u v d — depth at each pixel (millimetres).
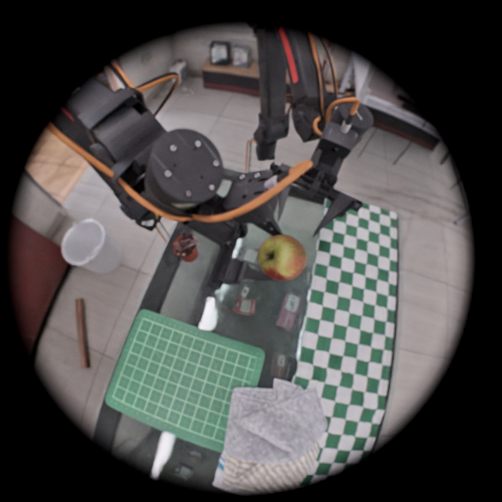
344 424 378
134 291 1391
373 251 520
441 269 1489
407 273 1474
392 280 492
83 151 160
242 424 337
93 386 1162
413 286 1437
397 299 486
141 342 431
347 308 466
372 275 496
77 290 1381
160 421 376
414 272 1476
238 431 347
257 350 431
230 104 2144
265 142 539
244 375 413
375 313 463
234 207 193
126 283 1410
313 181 338
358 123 280
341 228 542
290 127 2017
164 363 417
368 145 1967
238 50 1843
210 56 1950
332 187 343
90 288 1390
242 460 325
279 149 1894
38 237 1064
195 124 2010
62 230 1553
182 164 160
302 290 1048
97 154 189
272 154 605
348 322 454
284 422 341
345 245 525
